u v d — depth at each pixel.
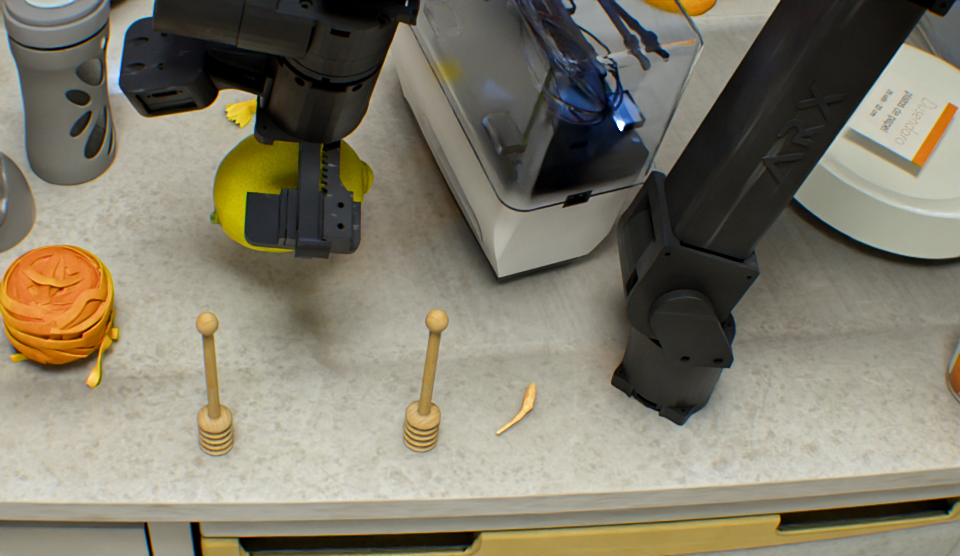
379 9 0.571
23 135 0.888
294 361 0.777
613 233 0.889
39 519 0.696
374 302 0.818
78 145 0.835
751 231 0.669
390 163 0.911
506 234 0.776
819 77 0.593
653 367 0.757
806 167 0.636
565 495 0.736
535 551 0.793
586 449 0.758
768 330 0.843
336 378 0.772
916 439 0.792
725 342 0.713
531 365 0.798
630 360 0.776
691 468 0.757
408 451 0.742
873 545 0.859
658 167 0.943
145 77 0.612
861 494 0.802
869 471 0.770
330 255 0.842
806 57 0.585
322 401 0.759
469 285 0.838
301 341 0.789
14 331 0.715
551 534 0.782
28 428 0.716
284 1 0.559
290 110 0.631
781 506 0.797
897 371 0.831
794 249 0.901
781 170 0.638
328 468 0.727
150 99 0.620
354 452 0.737
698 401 0.777
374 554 0.781
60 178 0.850
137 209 0.850
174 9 0.553
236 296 0.807
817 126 0.616
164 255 0.824
